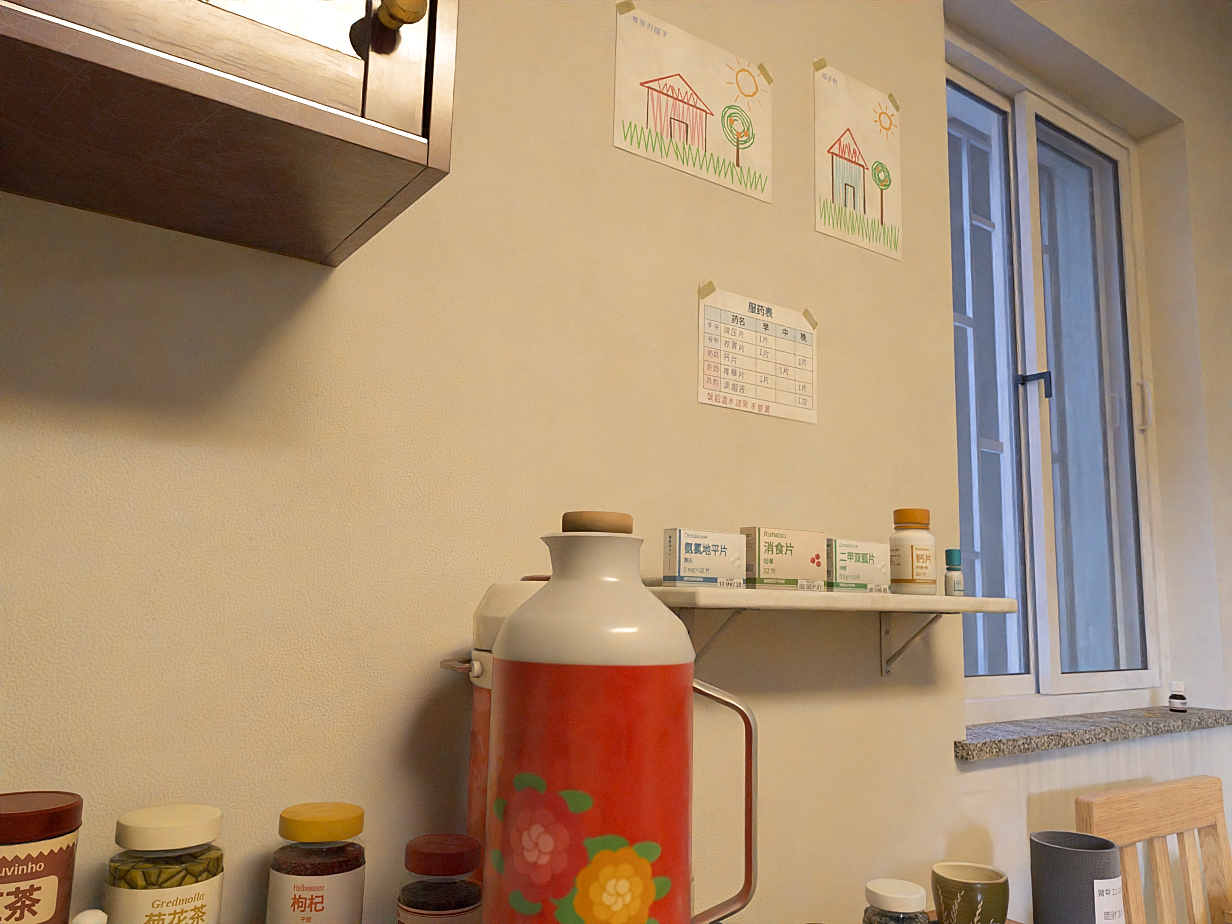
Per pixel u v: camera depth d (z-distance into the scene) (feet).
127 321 2.504
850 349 4.255
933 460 4.531
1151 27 6.556
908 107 4.727
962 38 5.702
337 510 2.783
